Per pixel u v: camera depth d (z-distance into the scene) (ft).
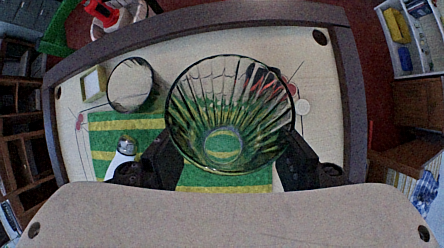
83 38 2.960
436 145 1.531
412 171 1.350
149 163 0.216
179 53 0.968
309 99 0.991
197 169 1.035
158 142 0.253
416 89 2.110
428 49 1.699
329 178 0.179
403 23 2.246
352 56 0.878
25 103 2.785
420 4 1.058
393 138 3.171
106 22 1.839
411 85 2.242
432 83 1.537
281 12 0.858
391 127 3.138
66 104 1.012
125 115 1.003
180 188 1.055
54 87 0.993
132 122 1.008
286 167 0.286
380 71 2.977
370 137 3.083
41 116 2.979
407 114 2.556
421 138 2.181
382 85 3.019
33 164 3.122
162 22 0.874
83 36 2.952
